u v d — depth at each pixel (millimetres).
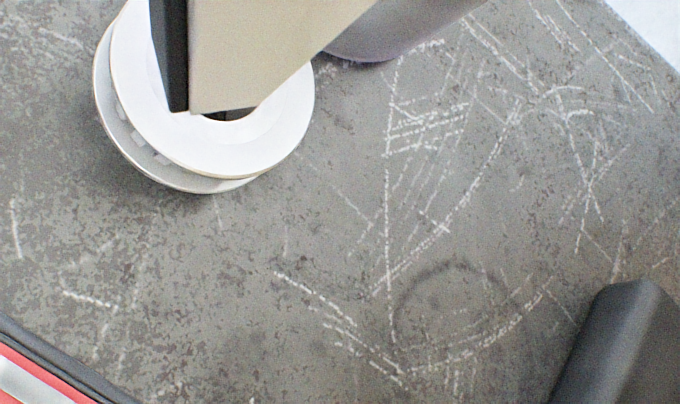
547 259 338
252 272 269
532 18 366
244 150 242
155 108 231
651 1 746
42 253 237
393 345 291
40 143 244
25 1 251
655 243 375
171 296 254
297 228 282
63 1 257
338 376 277
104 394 217
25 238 236
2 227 233
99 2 263
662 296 322
